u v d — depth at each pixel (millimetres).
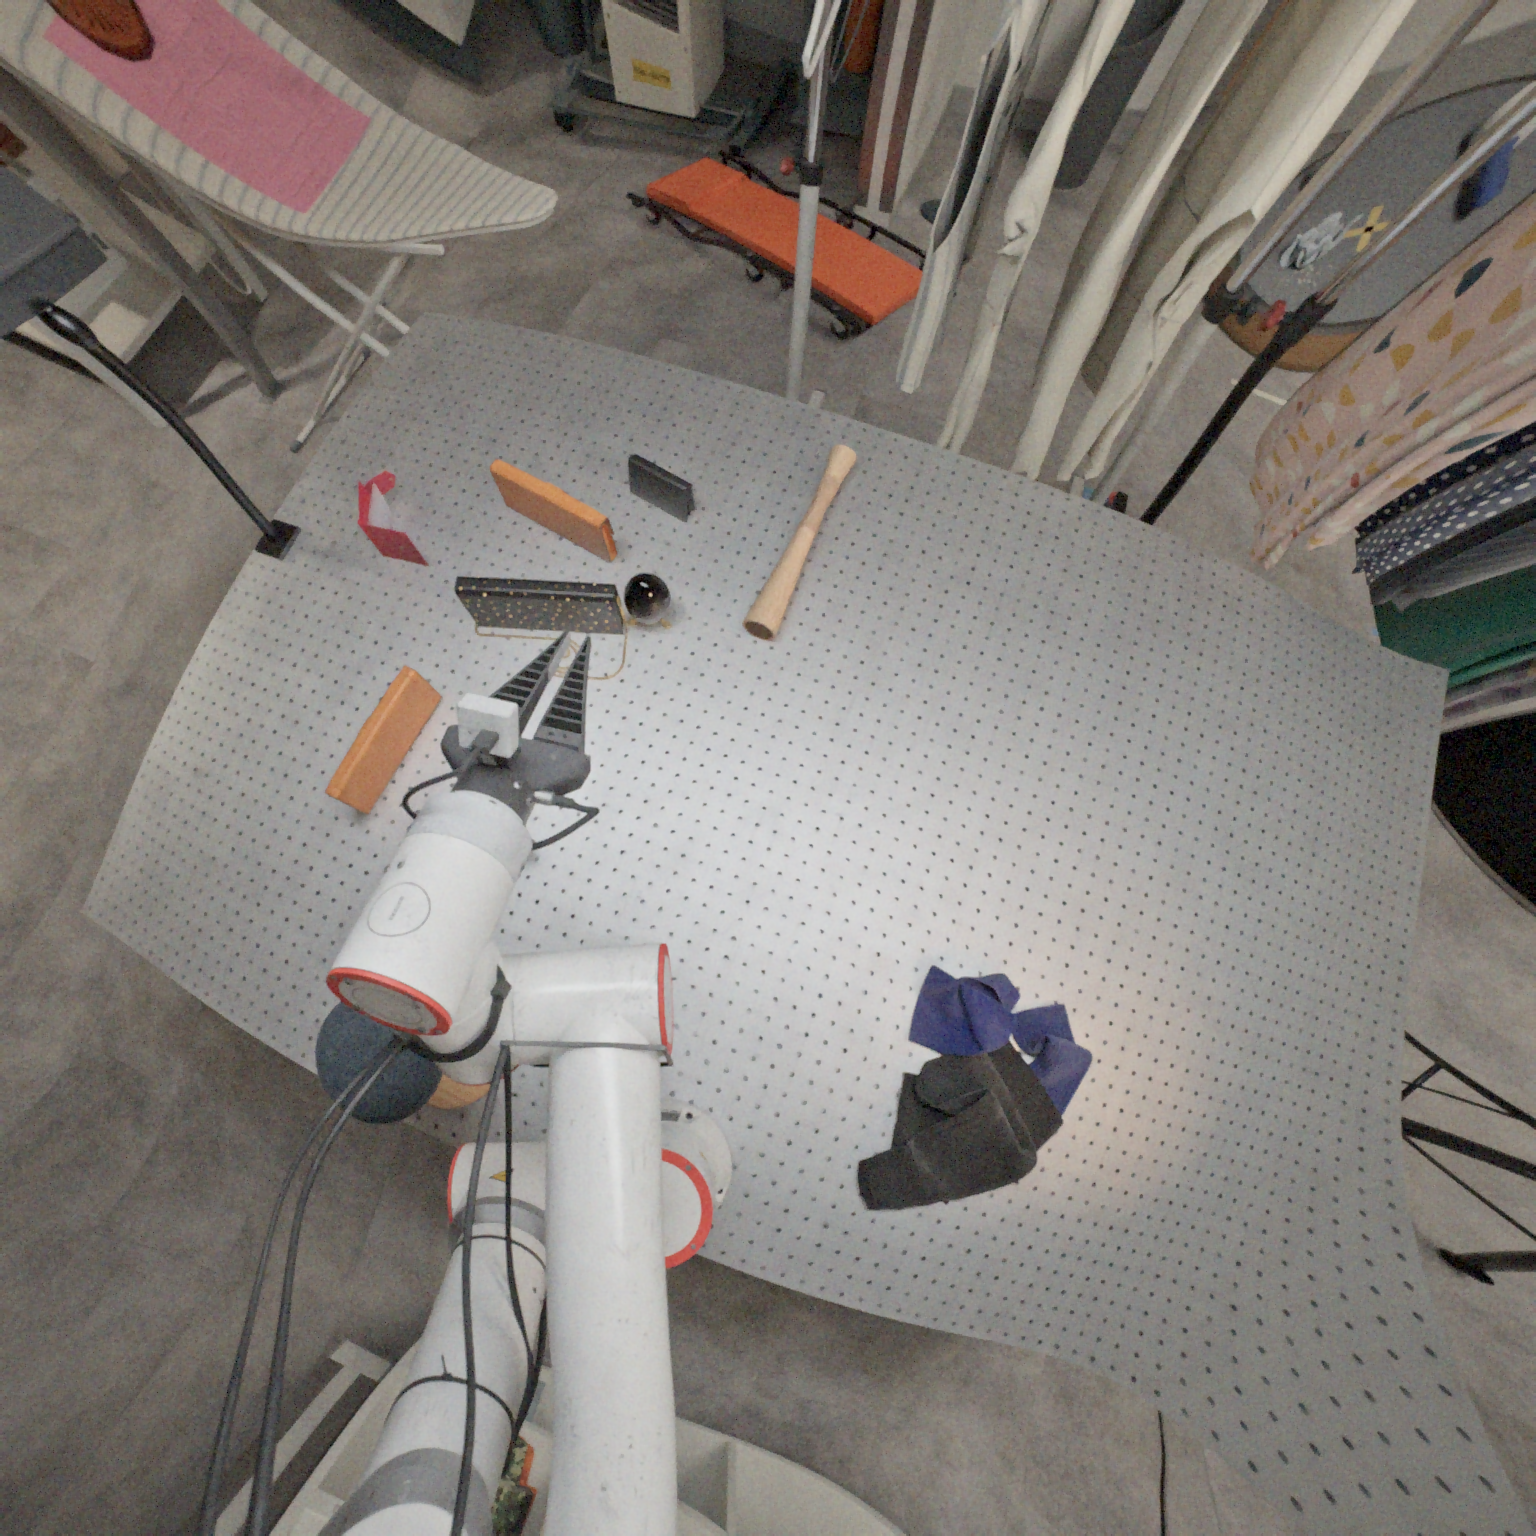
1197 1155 913
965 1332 862
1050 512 1162
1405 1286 873
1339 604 1990
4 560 2070
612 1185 470
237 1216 1582
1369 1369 853
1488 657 1281
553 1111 505
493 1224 676
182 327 2323
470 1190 453
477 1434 460
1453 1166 1601
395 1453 446
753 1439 1459
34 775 1882
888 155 2059
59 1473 1499
